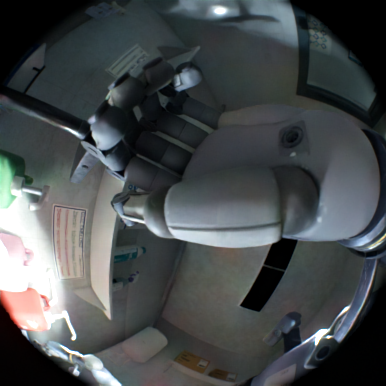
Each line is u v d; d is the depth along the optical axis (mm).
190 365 406
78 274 384
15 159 79
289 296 711
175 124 71
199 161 69
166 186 51
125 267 679
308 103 599
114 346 484
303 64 275
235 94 1003
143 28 238
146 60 407
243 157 51
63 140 280
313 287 586
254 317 812
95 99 324
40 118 67
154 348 577
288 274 807
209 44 488
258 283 915
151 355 478
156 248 934
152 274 956
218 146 65
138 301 838
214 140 69
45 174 246
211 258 1249
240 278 1047
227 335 852
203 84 913
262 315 777
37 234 220
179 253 1138
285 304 696
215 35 383
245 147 53
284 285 790
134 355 393
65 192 336
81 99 273
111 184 408
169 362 448
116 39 202
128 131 57
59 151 278
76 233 391
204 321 1062
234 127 61
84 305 375
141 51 346
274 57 387
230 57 571
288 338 110
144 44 329
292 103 735
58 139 260
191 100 67
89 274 446
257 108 50
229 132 63
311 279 638
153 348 571
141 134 67
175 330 1116
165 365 420
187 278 1325
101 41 158
